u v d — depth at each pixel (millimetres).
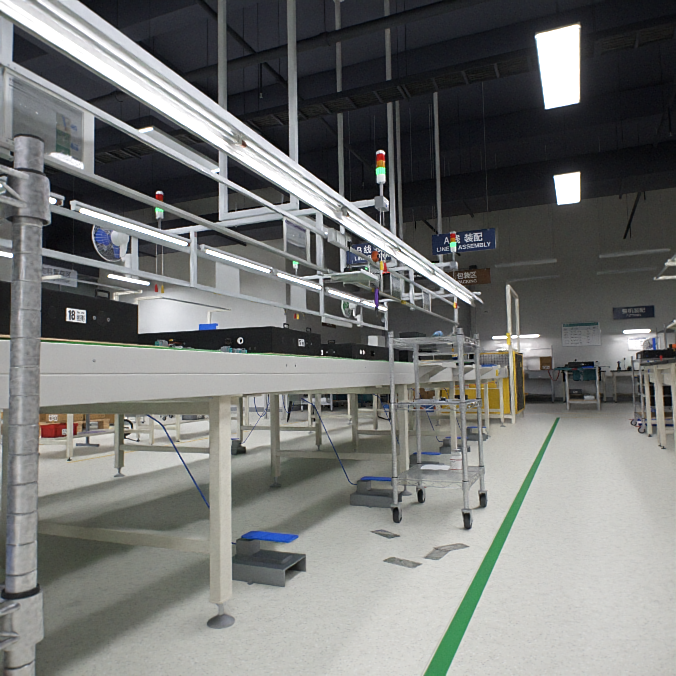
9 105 1866
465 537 2505
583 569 2067
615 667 1377
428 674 1362
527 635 1555
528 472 4119
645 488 3473
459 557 2232
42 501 3457
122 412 1843
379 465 4590
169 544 1740
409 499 3301
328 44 5019
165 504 3302
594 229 14307
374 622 1657
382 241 4656
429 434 4874
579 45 4178
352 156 11409
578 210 14480
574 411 10518
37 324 510
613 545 2345
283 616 1712
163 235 4196
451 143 10625
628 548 2302
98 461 5160
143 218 14150
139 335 2244
